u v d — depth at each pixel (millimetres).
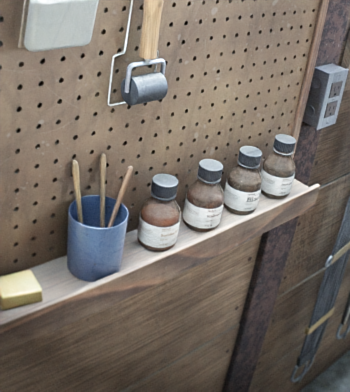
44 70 628
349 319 1544
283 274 1302
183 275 1017
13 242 678
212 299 1122
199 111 834
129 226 816
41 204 689
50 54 626
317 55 1041
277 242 1191
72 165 695
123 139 748
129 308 941
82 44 607
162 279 771
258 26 860
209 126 862
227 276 1129
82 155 709
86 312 686
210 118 857
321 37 1029
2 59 587
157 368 1075
